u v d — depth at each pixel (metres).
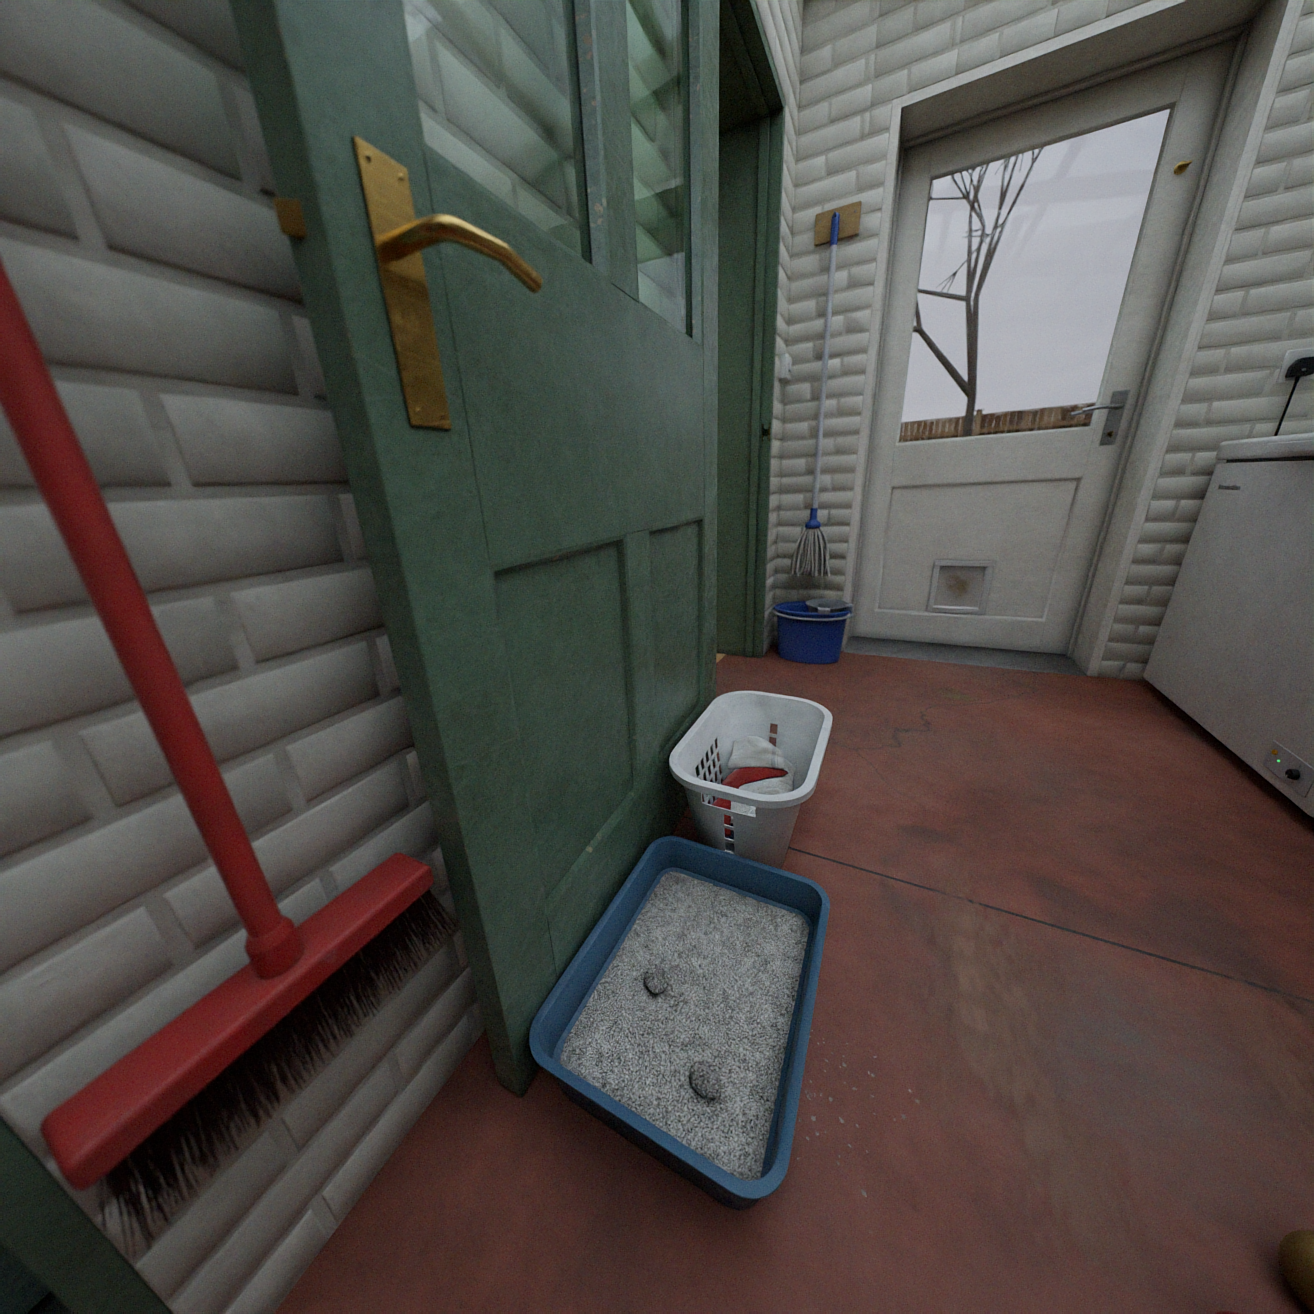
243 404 0.383
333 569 0.462
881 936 0.860
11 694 0.296
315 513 0.439
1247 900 0.888
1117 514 1.780
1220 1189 0.541
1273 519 1.228
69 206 0.296
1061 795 1.199
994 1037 0.697
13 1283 0.486
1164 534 1.632
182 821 0.378
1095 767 1.301
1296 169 1.284
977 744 1.442
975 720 1.581
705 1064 0.636
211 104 0.345
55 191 0.289
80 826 0.331
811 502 2.127
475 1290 0.501
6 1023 0.309
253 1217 0.463
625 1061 0.656
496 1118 0.639
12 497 0.289
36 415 0.252
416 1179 0.586
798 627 2.108
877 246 1.740
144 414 0.334
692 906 0.891
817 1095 0.644
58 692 0.313
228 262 0.364
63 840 0.324
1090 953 0.809
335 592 0.463
